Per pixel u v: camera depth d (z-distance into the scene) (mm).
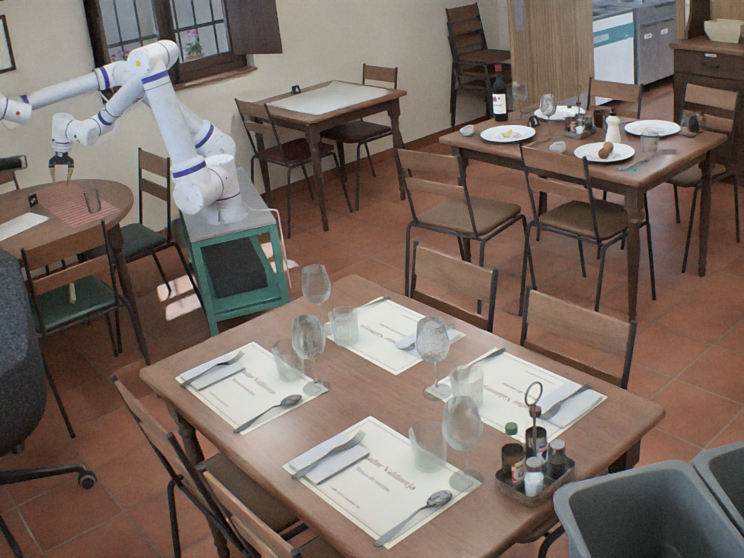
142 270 4716
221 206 3581
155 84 3242
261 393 2024
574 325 2092
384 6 5888
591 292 3907
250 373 2119
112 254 3738
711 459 1421
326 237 4911
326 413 1918
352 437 1817
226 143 4029
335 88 5351
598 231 3425
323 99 5076
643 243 4365
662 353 3324
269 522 1953
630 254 3389
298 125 4840
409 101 6268
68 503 2754
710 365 3192
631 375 3203
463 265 2407
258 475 1721
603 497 1418
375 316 2352
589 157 3456
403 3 6002
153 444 2064
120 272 3580
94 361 3736
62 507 2733
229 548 2501
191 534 2574
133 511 2700
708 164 3664
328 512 1586
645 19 7032
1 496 2801
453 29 6265
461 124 6700
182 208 3404
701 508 1342
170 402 2037
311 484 1672
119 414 3292
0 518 2483
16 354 2401
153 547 2521
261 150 5292
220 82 5134
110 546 2532
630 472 1418
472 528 1503
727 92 4000
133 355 3762
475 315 2394
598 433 1733
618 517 1444
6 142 4283
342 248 4730
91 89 3726
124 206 3535
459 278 2427
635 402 1822
